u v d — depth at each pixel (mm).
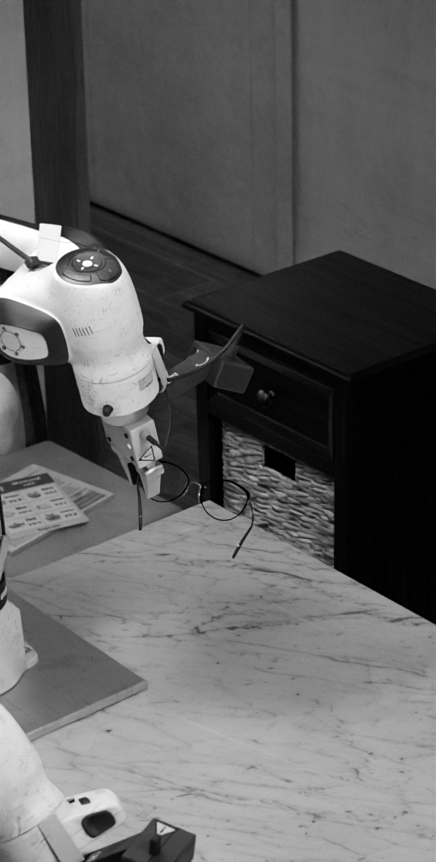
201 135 6148
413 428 3428
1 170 4102
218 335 3524
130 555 3053
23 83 4066
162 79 6211
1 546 2688
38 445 4223
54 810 2095
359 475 3376
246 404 3532
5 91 4046
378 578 3498
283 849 2448
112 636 2862
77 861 2089
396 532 3488
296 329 3434
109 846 2097
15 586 2982
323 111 5700
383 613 2900
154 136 6324
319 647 2828
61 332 2394
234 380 2512
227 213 6163
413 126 5449
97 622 2894
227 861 2431
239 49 5900
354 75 5563
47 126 4463
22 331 2403
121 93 6387
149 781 2570
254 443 3571
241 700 2721
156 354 2459
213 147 6121
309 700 2718
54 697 2711
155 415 5361
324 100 5684
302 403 3414
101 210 6635
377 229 5675
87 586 2979
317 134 5747
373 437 3376
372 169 5619
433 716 2680
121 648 2835
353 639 2844
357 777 2569
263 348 3439
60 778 2579
